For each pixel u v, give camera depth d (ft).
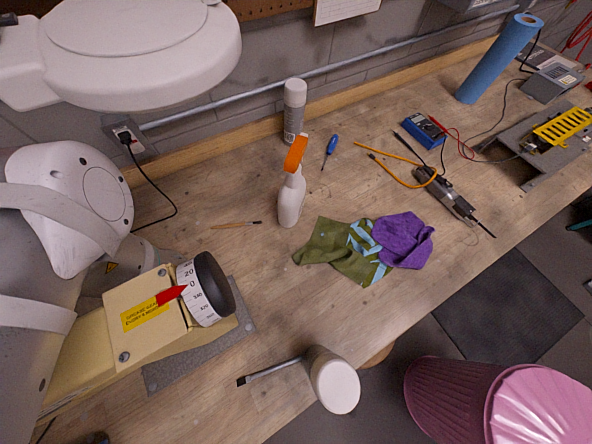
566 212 5.749
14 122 1.404
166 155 2.095
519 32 2.245
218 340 1.578
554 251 5.235
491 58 2.508
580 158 2.565
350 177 2.331
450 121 2.786
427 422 3.247
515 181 2.378
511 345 4.273
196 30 0.593
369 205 2.181
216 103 1.935
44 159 0.596
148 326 0.766
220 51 0.601
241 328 1.618
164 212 2.073
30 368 0.474
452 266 1.924
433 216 2.147
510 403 2.241
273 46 1.852
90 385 0.794
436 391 3.118
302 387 1.502
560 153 2.224
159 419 1.403
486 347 4.243
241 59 1.803
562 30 4.662
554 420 2.118
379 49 2.418
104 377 0.807
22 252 0.528
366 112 2.813
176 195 2.162
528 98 3.055
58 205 0.590
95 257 0.695
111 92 0.522
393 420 3.728
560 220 5.632
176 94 0.572
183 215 2.065
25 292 0.503
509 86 3.169
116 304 0.795
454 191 2.134
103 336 0.760
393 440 3.612
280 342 1.619
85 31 0.558
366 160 2.446
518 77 3.281
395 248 1.912
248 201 2.157
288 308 1.726
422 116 2.627
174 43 0.561
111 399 1.440
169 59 0.550
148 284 0.830
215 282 0.816
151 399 1.447
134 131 1.676
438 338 4.314
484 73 2.625
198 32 0.596
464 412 2.556
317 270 1.870
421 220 2.056
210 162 2.363
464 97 2.909
